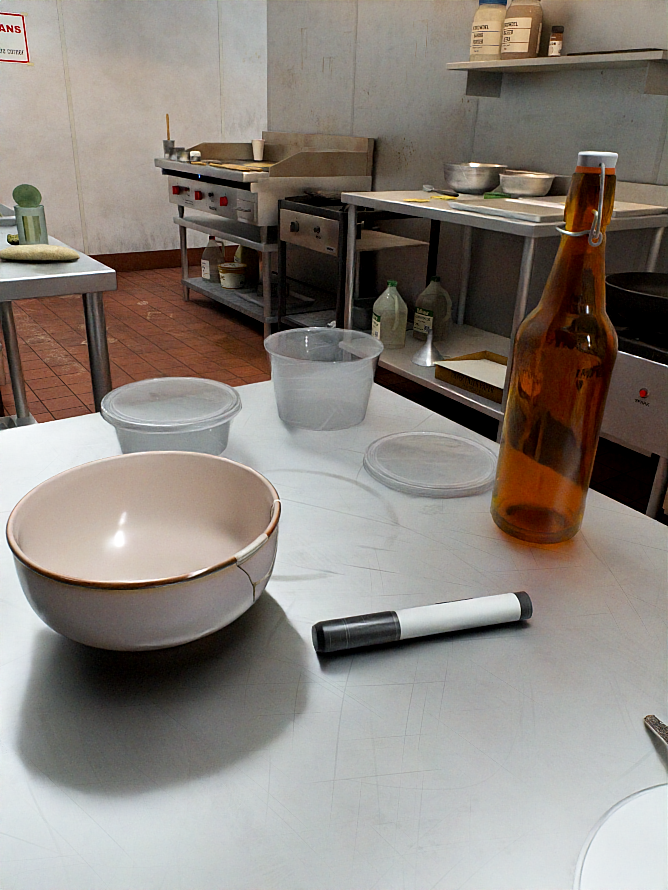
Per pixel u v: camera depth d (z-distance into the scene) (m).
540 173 3.097
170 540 0.483
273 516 0.408
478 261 3.538
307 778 0.328
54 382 3.373
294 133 4.536
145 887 0.279
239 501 0.475
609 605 0.455
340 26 4.032
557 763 0.340
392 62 3.745
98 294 1.397
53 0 4.846
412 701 0.374
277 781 0.326
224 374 3.559
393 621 0.407
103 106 5.260
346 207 3.273
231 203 3.959
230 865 0.289
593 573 0.487
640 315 2.166
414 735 0.353
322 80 4.273
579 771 0.336
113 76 5.225
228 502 0.481
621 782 0.332
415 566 0.488
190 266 6.087
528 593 0.464
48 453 0.630
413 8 3.541
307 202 3.734
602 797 0.324
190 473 0.484
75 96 5.132
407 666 0.398
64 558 0.447
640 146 2.723
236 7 5.541
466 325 3.654
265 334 4.063
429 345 3.024
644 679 0.395
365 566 0.486
